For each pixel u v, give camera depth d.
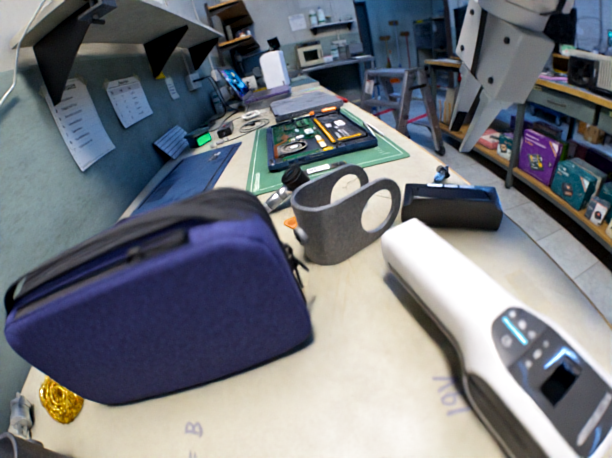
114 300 0.107
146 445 0.132
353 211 0.241
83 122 0.422
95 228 0.432
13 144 0.237
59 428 0.129
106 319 0.110
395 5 4.508
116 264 0.113
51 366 0.110
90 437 0.129
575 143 1.178
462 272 0.153
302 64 2.656
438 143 1.946
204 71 1.435
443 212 0.259
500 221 0.235
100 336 0.113
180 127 0.977
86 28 0.264
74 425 0.136
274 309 0.152
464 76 0.212
